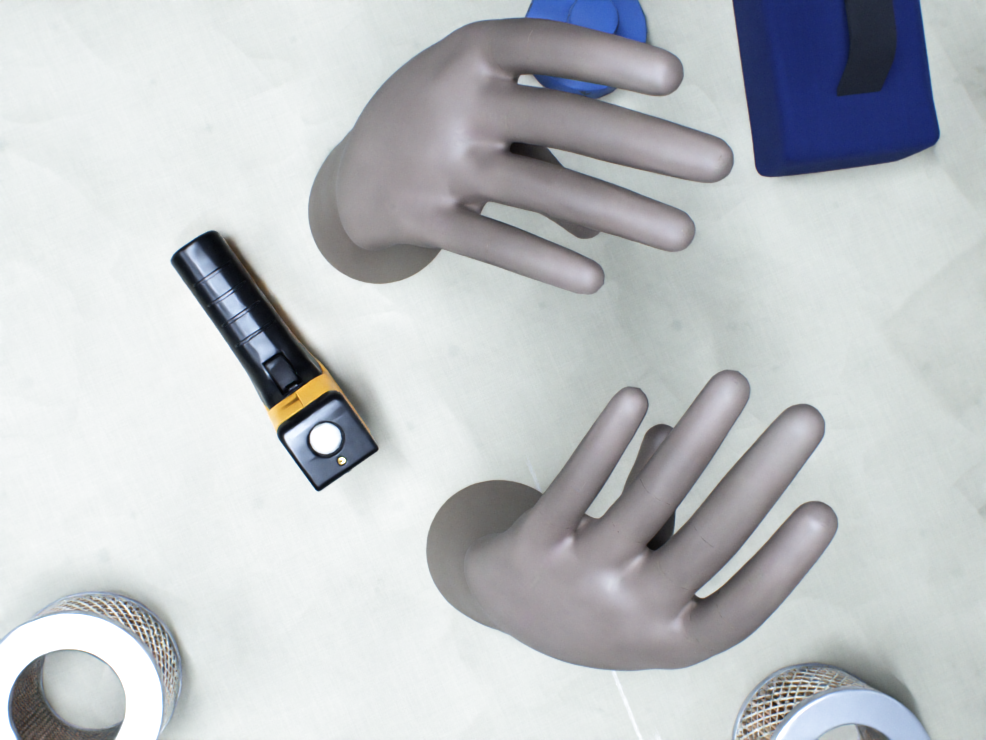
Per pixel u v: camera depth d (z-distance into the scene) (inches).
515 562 19.55
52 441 29.20
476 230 18.21
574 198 17.05
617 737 30.39
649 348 30.61
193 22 29.66
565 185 17.15
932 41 31.39
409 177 19.15
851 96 28.63
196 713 29.42
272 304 29.74
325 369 29.09
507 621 20.65
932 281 31.32
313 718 29.68
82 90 29.38
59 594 29.17
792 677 30.46
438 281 30.14
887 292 31.20
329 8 29.98
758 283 30.89
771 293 30.92
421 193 19.07
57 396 29.22
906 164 31.29
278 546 29.66
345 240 25.62
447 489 30.07
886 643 31.09
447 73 18.55
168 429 29.46
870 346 31.15
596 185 17.01
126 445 29.36
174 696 28.59
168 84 29.58
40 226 29.24
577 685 30.31
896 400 31.19
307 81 29.90
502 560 19.99
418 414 30.03
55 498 29.19
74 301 29.29
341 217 21.25
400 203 19.35
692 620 18.16
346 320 29.91
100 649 26.55
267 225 29.75
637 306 30.59
